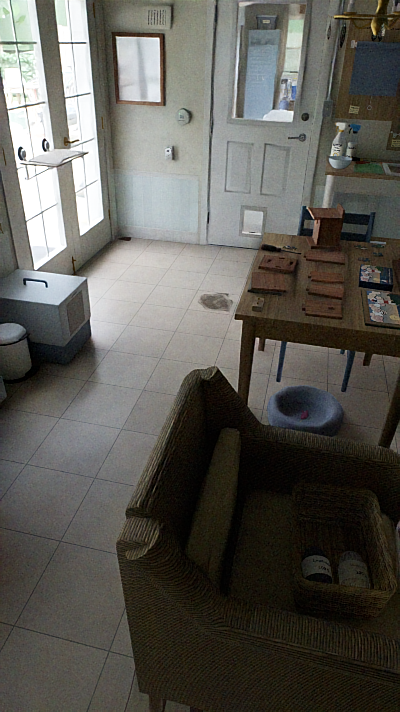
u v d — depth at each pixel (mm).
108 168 4258
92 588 1706
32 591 1691
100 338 3117
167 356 2961
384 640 991
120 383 2718
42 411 2500
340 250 2502
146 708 1400
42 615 1622
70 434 2361
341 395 2676
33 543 1851
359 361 2967
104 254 4319
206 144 4092
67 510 1983
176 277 3942
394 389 1978
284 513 1480
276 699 1162
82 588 1705
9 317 2758
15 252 3068
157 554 942
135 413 2505
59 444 2301
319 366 2911
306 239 2615
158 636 1131
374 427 2460
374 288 2114
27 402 2558
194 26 3679
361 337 1866
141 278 3909
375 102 3661
